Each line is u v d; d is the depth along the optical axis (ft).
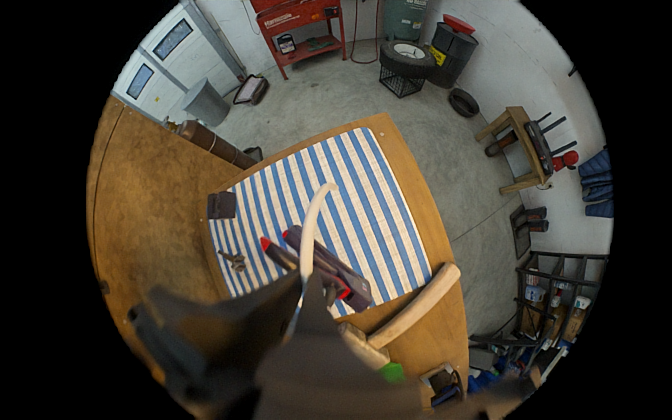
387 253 0.889
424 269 0.863
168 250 0.592
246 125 4.473
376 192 0.938
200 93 2.851
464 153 3.947
